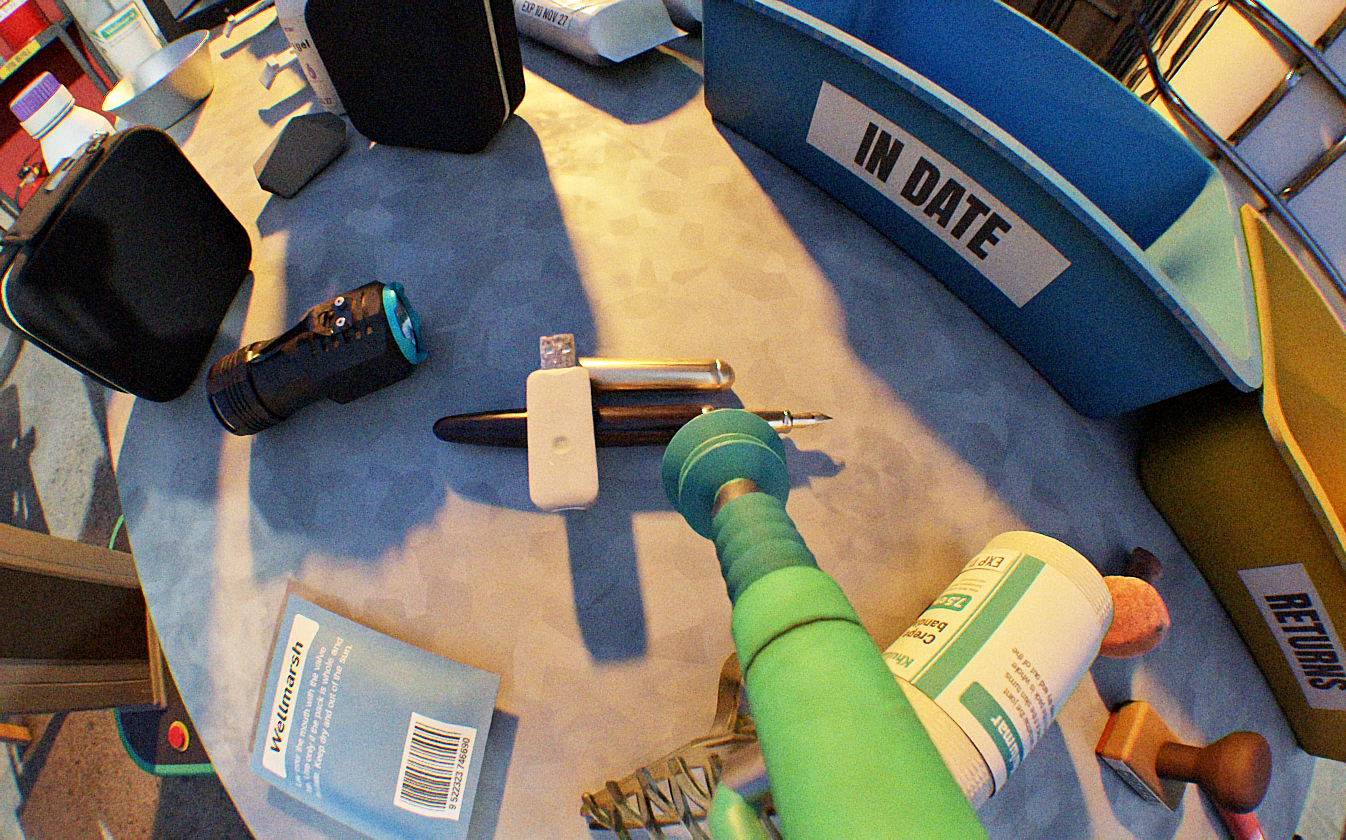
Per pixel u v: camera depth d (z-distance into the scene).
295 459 0.155
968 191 0.157
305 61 0.209
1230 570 0.123
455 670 0.124
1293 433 0.168
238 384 0.133
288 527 0.144
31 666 0.244
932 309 0.198
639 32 0.253
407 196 0.215
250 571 0.136
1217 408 0.122
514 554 0.147
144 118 0.238
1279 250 0.145
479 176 0.222
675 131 0.242
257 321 0.181
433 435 0.163
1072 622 0.091
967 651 0.097
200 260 0.158
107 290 0.112
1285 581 0.095
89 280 0.104
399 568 0.142
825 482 0.162
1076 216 0.120
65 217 0.089
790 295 0.196
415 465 0.158
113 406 0.157
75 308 0.099
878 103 0.162
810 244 0.210
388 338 0.147
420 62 0.174
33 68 0.642
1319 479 0.153
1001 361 0.188
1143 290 0.117
